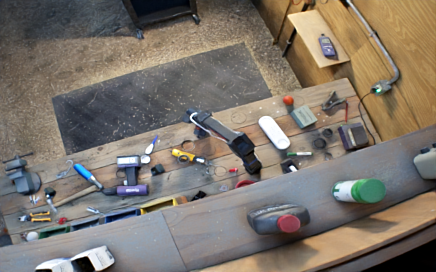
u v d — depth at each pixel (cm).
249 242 77.1
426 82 120.0
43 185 166.9
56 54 284.6
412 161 80.6
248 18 288.2
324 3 159.7
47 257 76.8
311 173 80.7
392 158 81.0
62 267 69.0
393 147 81.6
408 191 78.8
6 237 188.5
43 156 262.5
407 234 51.9
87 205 164.2
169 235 77.9
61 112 270.8
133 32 287.3
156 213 79.2
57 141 265.3
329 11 170.4
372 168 80.5
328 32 178.9
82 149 262.8
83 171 164.1
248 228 78.0
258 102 174.9
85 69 279.8
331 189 79.6
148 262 76.4
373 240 54.3
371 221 69.7
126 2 227.4
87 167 168.8
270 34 283.4
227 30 285.0
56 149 263.7
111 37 286.7
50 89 276.5
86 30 289.7
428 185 78.9
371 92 155.2
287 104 169.4
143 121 267.1
